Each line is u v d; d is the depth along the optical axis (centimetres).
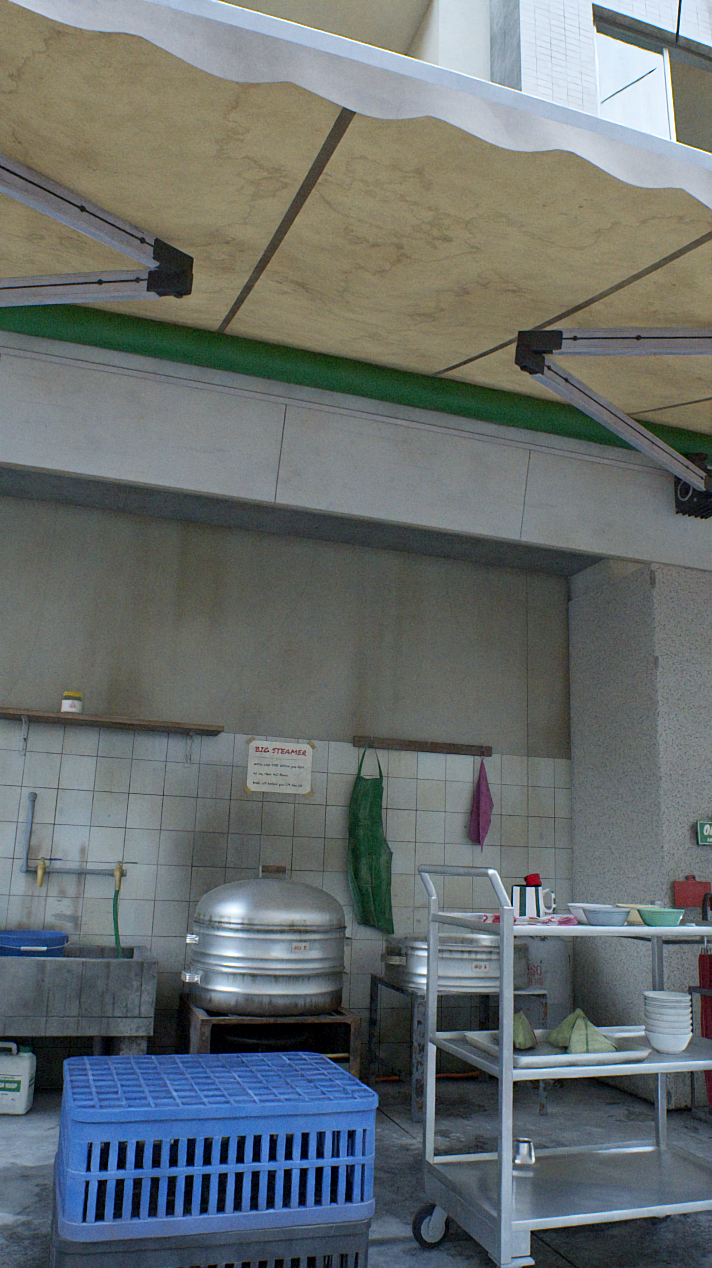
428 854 430.6
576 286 270.9
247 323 365.0
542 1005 358.0
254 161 217.1
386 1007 408.7
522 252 251.7
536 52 515.1
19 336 371.9
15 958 320.6
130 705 403.6
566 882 449.2
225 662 421.1
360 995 406.3
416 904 423.5
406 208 231.5
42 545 407.1
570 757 465.2
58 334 368.1
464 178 213.3
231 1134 176.8
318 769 423.4
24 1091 319.6
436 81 175.1
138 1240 167.1
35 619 399.1
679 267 249.1
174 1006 381.5
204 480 395.6
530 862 445.7
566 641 479.5
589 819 442.4
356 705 436.0
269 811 412.2
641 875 397.4
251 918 332.5
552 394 414.8
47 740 389.6
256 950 329.5
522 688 465.4
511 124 176.4
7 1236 217.0
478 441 431.6
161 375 388.1
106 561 414.4
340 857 417.4
